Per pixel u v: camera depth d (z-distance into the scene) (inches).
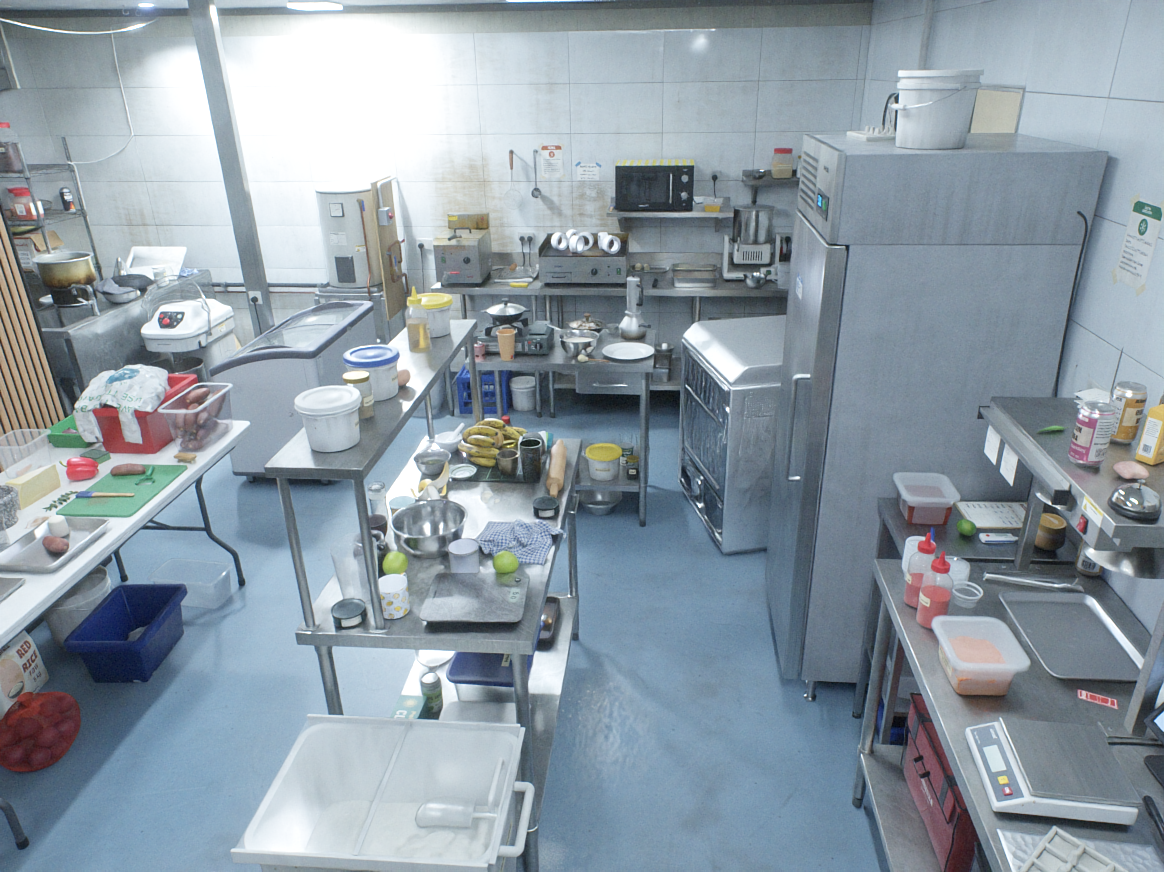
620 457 171.16
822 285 94.54
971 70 87.37
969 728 66.61
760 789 106.46
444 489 106.11
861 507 105.82
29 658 123.11
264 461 181.82
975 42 128.52
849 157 88.54
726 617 139.46
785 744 113.40
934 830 87.01
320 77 211.79
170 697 123.74
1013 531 96.03
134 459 131.86
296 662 130.51
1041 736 63.79
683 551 158.51
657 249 222.77
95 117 220.74
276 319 240.36
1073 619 80.80
